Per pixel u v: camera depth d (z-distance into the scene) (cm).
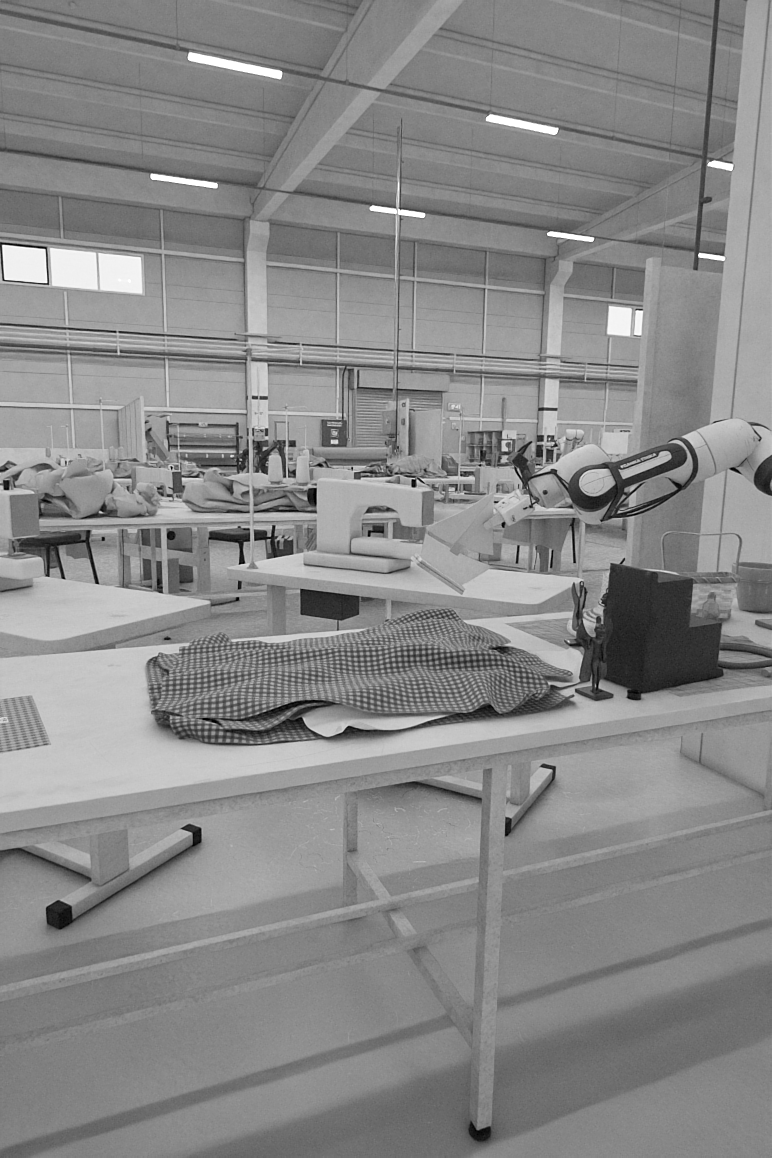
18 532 219.4
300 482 262.6
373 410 2115.9
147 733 119.1
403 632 164.9
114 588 237.2
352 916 165.9
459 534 180.5
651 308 298.1
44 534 601.1
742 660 165.8
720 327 278.7
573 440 1163.8
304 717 121.2
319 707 123.9
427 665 141.9
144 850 219.9
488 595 235.2
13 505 217.2
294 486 261.2
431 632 165.1
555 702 135.8
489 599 229.1
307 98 1419.5
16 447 1799.6
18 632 180.8
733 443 164.6
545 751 125.6
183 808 103.4
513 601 226.6
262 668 139.7
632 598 142.4
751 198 263.3
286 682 131.5
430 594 238.5
